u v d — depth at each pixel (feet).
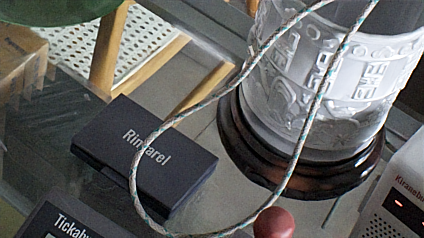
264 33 2.125
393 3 2.255
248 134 2.283
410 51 1.998
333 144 2.185
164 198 2.215
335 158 2.226
